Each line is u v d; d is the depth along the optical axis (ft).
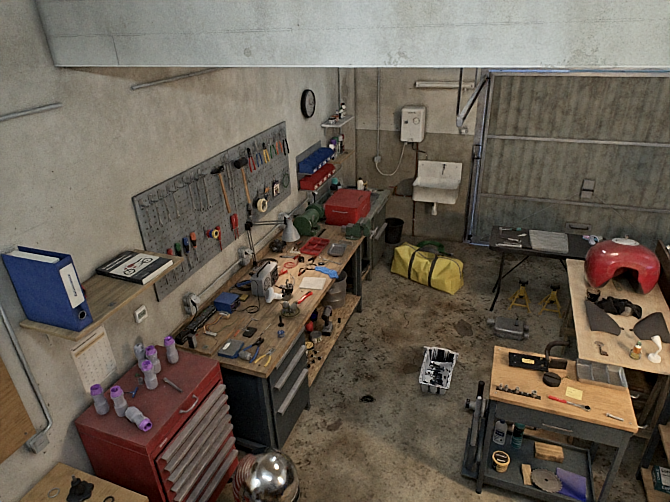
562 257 13.292
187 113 9.098
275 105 12.381
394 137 18.499
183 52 5.567
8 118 5.834
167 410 7.557
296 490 8.010
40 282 5.947
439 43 4.516
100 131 7.234
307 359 12.266
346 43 4.833
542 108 16.117
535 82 15.842
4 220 6.019
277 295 10.785
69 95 6.650
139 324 8.636
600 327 9.972
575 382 8.451
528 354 9.162
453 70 16.620
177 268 9.384
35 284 6.005
